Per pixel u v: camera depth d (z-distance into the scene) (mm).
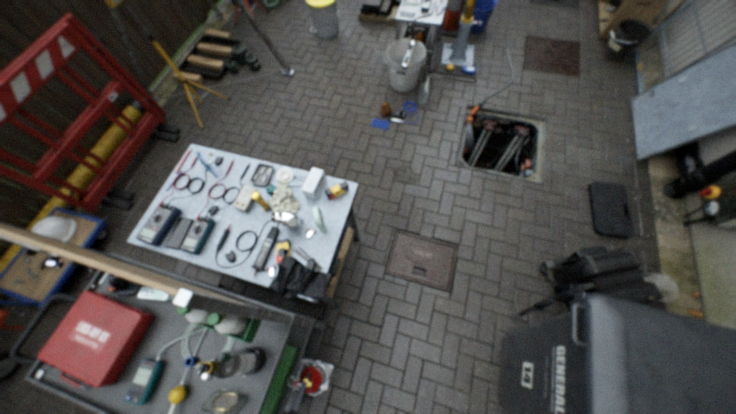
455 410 1691
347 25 3274
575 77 2725
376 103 2744
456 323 1888
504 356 1727
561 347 1119
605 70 2740
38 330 2041
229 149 2621
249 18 2517
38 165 1957
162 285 561
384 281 2032
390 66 2565
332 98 2810
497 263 2036
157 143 2704
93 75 2479
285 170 1503
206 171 1557
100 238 2269
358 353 1853
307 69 3003
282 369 1307
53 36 1838
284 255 1291
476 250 2085
